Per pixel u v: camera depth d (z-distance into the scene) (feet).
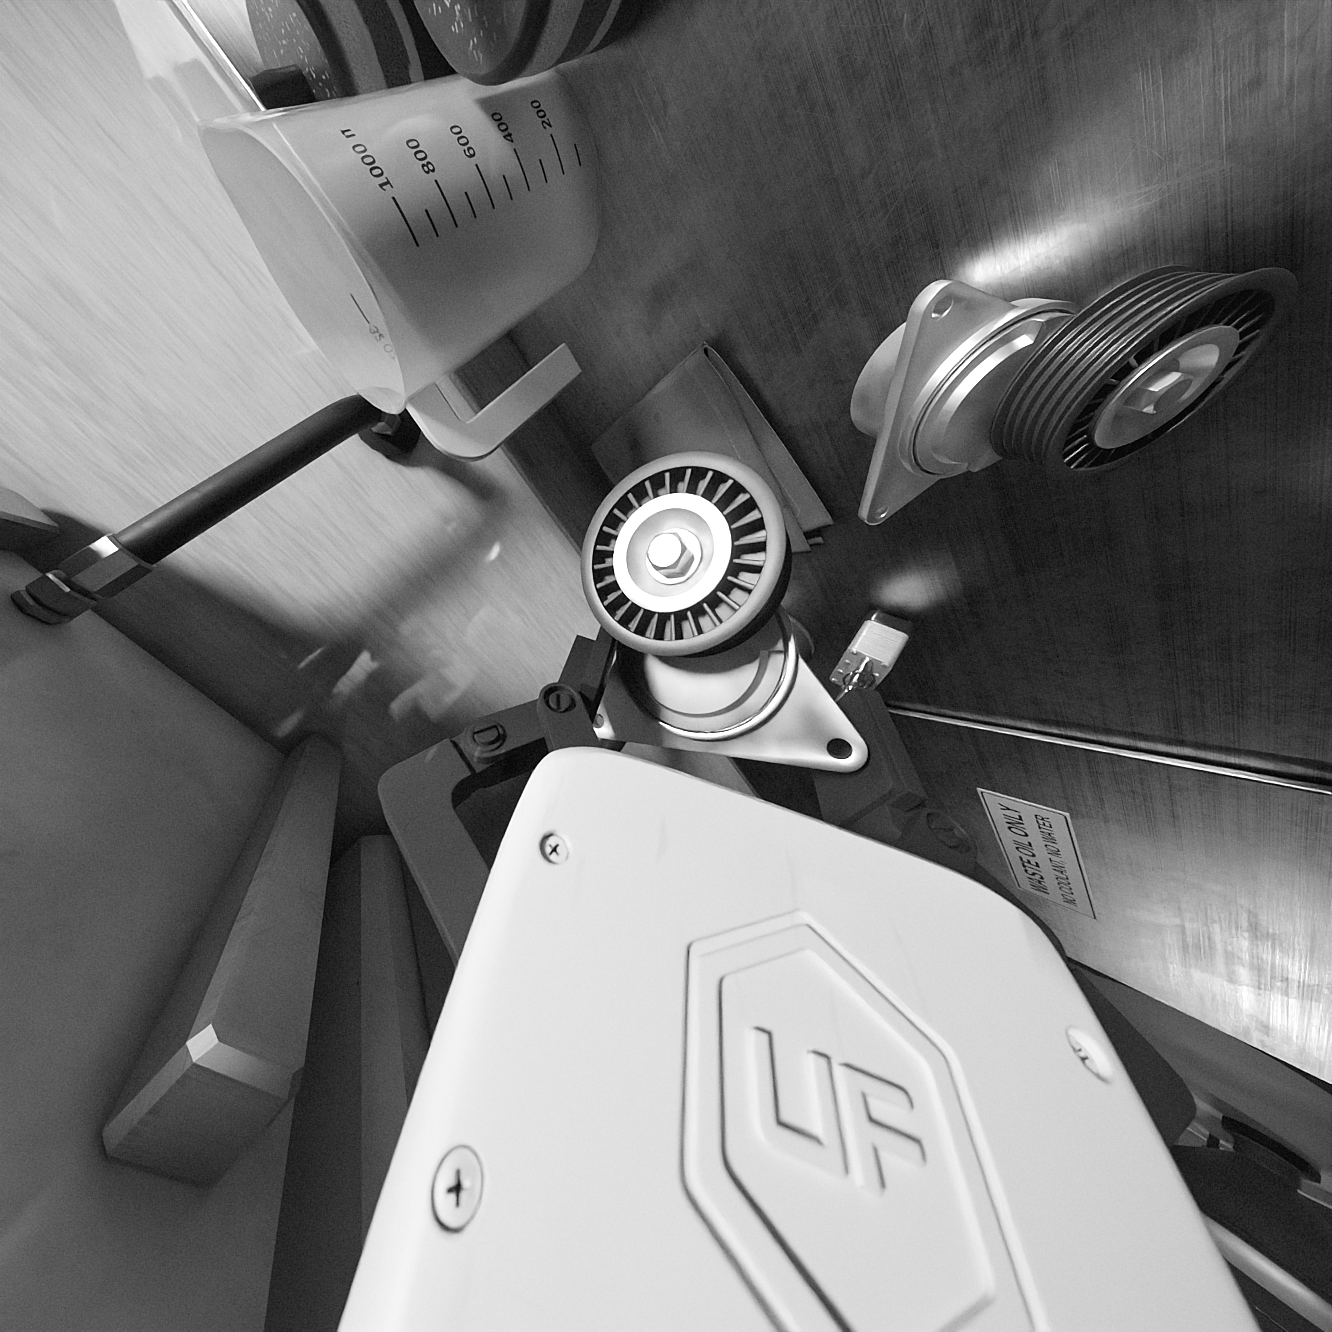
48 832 0.395
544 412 1.219
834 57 0.484
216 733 0.793
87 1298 0.217
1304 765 0.643
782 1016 0.178
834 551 0.942
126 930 0.379
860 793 0.369
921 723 1.101
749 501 0.351
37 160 0.771
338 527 1.026
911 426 0.503
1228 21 0.343
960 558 0.771
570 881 0.206
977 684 0.931
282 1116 0.357
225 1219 0.280
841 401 0.724
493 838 1.250
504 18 0.476
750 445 0.874
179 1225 0.262
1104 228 0.444
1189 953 1.029
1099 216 0.441
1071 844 1.038
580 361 1.057
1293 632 0.554
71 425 0.805
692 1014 0.174
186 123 0.866
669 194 0.684
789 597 1.137
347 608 1.042
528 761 0.358
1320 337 0.407
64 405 0.799
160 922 0.410
